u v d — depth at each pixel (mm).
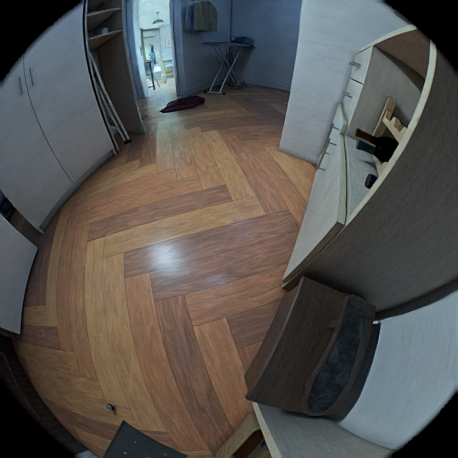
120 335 527
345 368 234
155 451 204
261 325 587
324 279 454
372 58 193
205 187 952
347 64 461
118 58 671
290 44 1605
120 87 951
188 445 268
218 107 1704
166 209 867
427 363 110
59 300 551
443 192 105
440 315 155
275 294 652
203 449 260
